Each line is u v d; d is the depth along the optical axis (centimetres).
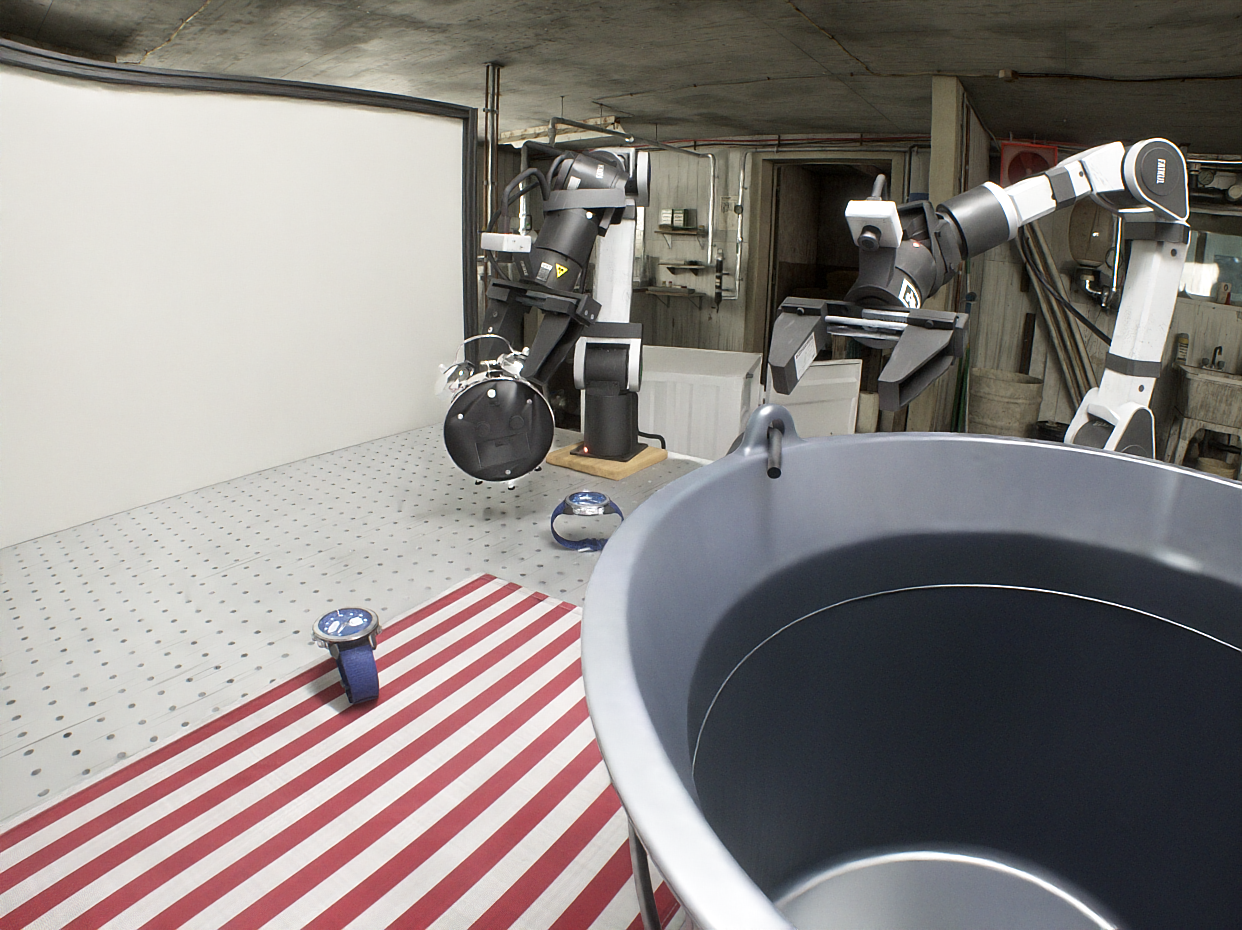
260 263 83.1
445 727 41.5
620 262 93.1
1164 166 46.9
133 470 73.1
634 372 90.8
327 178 88.5
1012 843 29.5
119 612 50.7
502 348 70.6
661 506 19.5
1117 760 25.8
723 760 22.5
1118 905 25.0
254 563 62.4
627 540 17.1
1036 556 27.4
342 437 100.7
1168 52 199.1
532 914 28.2
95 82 58.3
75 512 67.0
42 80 54.4
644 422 190.2
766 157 516.3
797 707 26.8
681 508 20.1
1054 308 398.2
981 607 28.4
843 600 27.0
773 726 25.9
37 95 54.4
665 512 19.2
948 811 30.7
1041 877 28.2
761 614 23.7
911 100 349.1
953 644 28.9
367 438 104.8
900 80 310.8
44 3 178.7
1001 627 28.4
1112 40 198.3
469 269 113.3
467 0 224.4
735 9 234.4
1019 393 378.9
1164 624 24.3
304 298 90.2
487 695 45.1
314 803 33.7
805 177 829.2
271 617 53.1
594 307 64.6
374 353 102.8
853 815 30.6
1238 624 21.6
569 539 71.5
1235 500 22.4
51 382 62.2
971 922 26.4
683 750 14.1
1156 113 272.5
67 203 59.3
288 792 34.2
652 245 601.5
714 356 217.0
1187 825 22.7
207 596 55.3
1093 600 26.4
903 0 203.0
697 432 186.4
